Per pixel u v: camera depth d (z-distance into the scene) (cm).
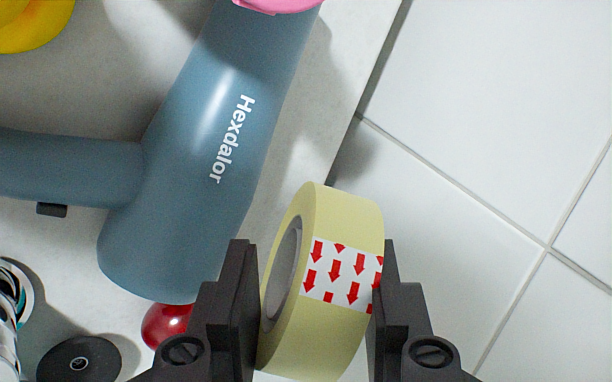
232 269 15.0
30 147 30.5
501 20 38.2
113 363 41.8
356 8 39.2
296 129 41.7
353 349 14.4
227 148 32.0
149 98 36.1
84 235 38.5
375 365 13.5
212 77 31.6
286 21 31.5
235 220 34.3
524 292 33.7
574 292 31.1
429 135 42.2
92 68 33.9
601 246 30.3
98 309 41.6
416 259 41.4
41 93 33.3
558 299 31.8
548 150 33.8
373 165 47.0
